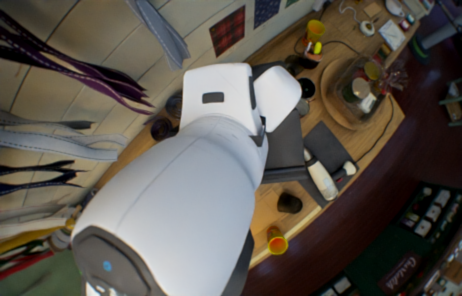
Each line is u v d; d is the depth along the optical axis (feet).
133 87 0.803
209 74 0.513
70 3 0.386
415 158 5.101
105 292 0.182
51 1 0.311
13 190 0.461
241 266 0.372
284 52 2.554
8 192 0.429
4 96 0.370
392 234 4.640
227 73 0.499
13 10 0.197
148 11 0.490
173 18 0.888
